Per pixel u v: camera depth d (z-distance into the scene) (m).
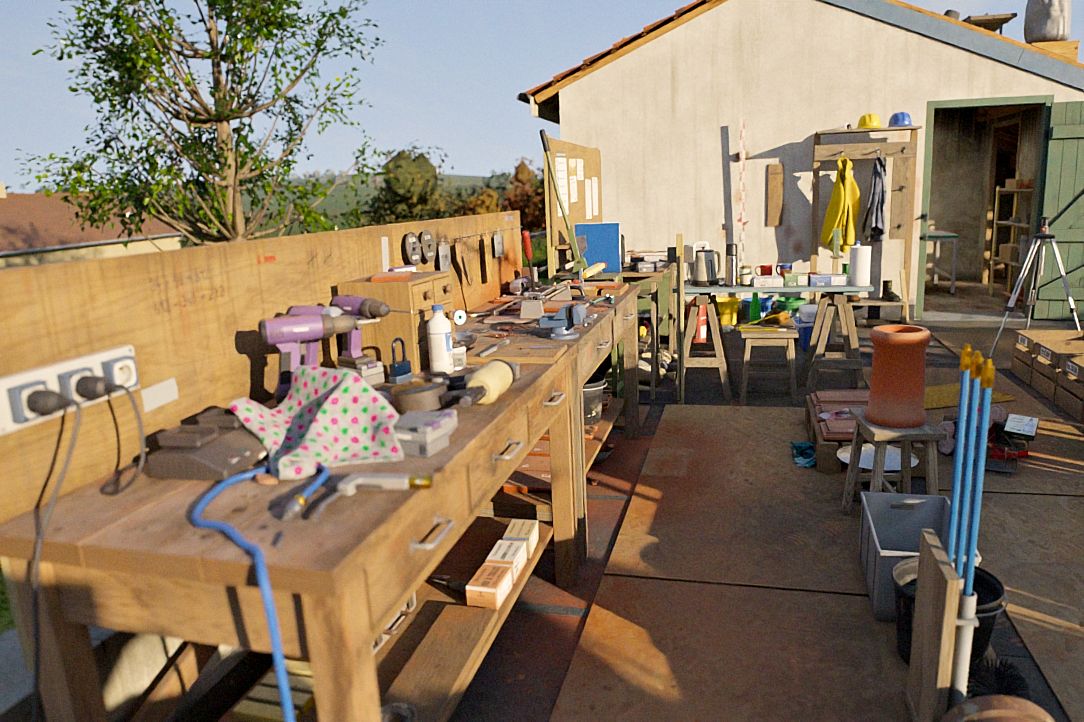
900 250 7.273
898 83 6.954
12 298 1.262
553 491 2.574
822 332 4.593
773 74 7.215
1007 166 12.213
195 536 1.171
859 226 7.322
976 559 2.188
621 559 2.801
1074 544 2.719
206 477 1.396
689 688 2.050
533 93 8.048
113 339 1.476
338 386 1.581
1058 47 6.585
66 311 1.369
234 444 1.483
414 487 1.321
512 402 1.860
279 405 1.741
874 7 6.843
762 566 2.695
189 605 1.203
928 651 1.742
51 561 1.184
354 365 2.079
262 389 1.949
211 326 1.756
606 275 4.338
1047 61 6.580
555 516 2.594
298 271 2.101
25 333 1.288
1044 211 6.818
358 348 2.118
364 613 1.156
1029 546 2.726
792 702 1.969
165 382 1.615
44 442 1.327
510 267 4.013
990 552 2.700
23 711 1.340
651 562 2.767
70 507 1.308
